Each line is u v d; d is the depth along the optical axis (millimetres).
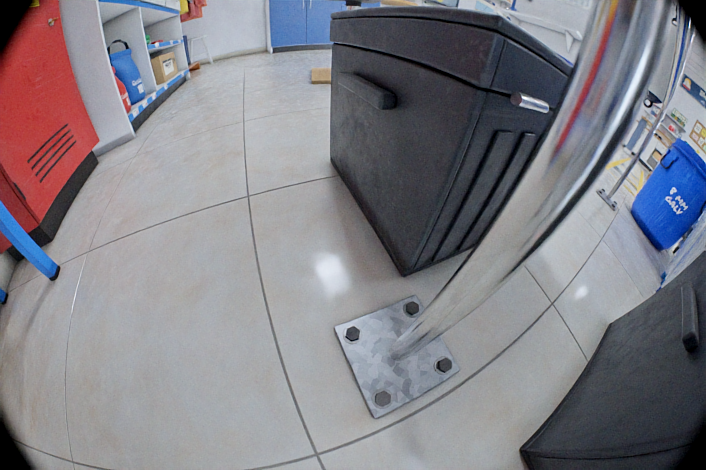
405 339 199
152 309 259
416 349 196
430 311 147
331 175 490
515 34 94
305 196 440
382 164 299
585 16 750
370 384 231
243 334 263
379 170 312
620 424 70
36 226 217
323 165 514
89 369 163
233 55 2432
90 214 366
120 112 543
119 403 154
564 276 354
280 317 285
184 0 920
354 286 324
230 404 202
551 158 51
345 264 347
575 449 94
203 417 183
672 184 329
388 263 354
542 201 59
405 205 275
